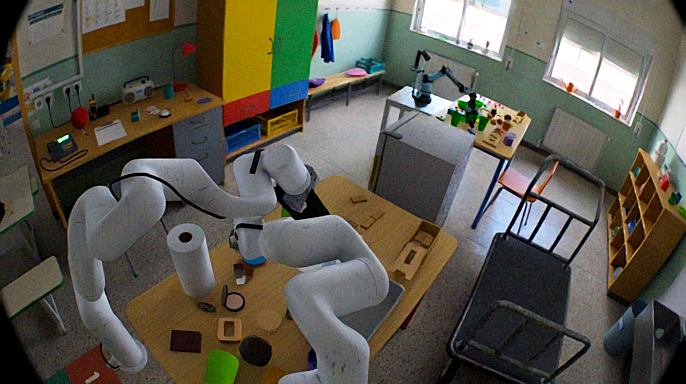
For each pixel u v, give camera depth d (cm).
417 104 282.7
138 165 53.1
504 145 233.9
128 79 207.0
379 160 191.7
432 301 199.1
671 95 237.5
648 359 88.7
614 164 340.1
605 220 301.0
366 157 328.5
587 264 239.2
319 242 57.1
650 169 208.8
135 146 231.8
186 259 89.0
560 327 107.2
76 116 158.0
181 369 77.7
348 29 402.3
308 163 305.7
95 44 167.0
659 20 221.1
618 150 330.1
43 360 100.8
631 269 186.6
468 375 156.1
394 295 111.6
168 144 209.0
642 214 196.0
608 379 142.2
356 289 50.0
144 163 54.4
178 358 80.4
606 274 229.6
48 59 138.5
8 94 218.4
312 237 56.8
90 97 183.9
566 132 362.2
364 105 435.0
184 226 95.4
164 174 56.3
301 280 48.2
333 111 405.8
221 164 247.3
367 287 51.0
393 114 424.9
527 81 381.4
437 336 177.7
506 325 153.6
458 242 247.2
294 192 79.8
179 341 84.5
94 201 50.3
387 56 492.6
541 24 336.2
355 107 425.3
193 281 95.1
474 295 169.8
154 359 134.7
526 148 413.9
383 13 445.7
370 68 429.2
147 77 206.9
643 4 228.3
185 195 60.3
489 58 397.8
